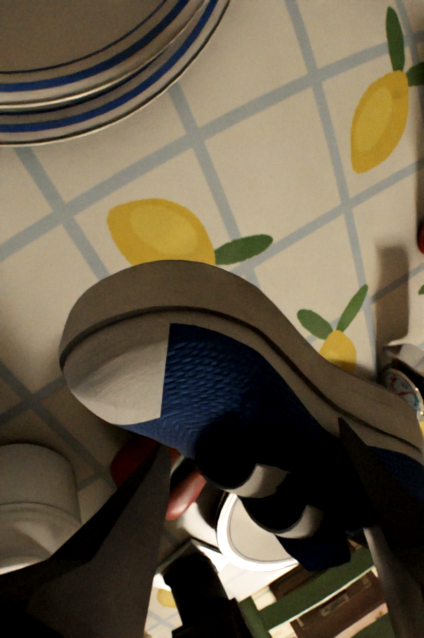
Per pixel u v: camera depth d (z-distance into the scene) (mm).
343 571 750
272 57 230
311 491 121
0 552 233
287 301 330
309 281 328
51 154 217
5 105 163
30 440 307
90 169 229
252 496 129
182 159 245
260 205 280
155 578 448
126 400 110
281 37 225
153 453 148
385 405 161
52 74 164
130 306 101
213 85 228
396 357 384
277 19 219
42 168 219
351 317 366
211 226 275
